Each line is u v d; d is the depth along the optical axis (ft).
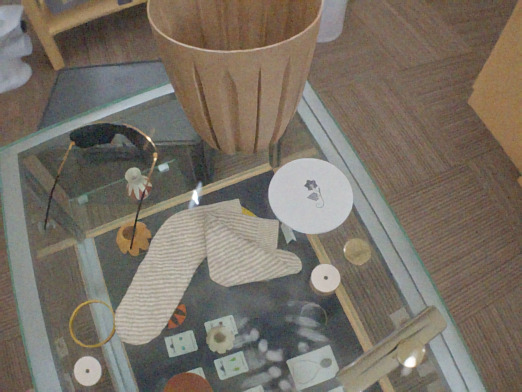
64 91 4.546
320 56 6.550
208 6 1.715
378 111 6.014
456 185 5.430
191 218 1.835
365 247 1.750
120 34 6.978
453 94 6.184
